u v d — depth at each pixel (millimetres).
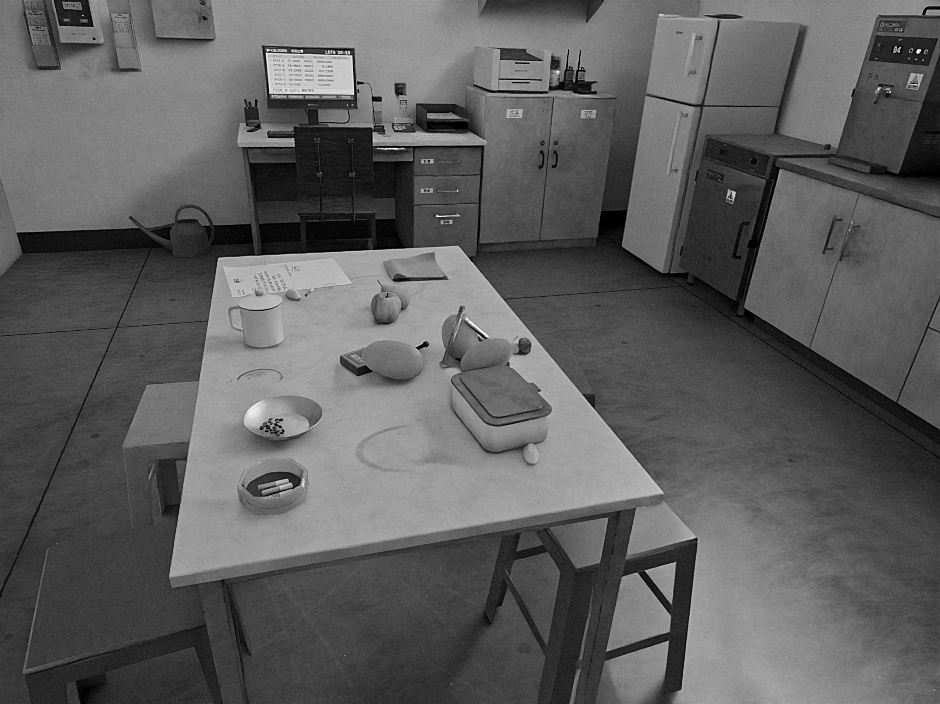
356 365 1263
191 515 902
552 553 1328
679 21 3545
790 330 3078
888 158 2791
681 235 3856
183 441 1559
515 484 992
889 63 2746
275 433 1072
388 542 880
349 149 3153
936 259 2359
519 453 1063
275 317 1336
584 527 1348
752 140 3420
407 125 3931
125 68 3600
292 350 1347
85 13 3350
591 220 4350
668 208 3808
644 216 4066
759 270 3240
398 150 3568
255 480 961
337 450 1049
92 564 1203
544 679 1394
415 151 3629
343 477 989
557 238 4341
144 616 1107
